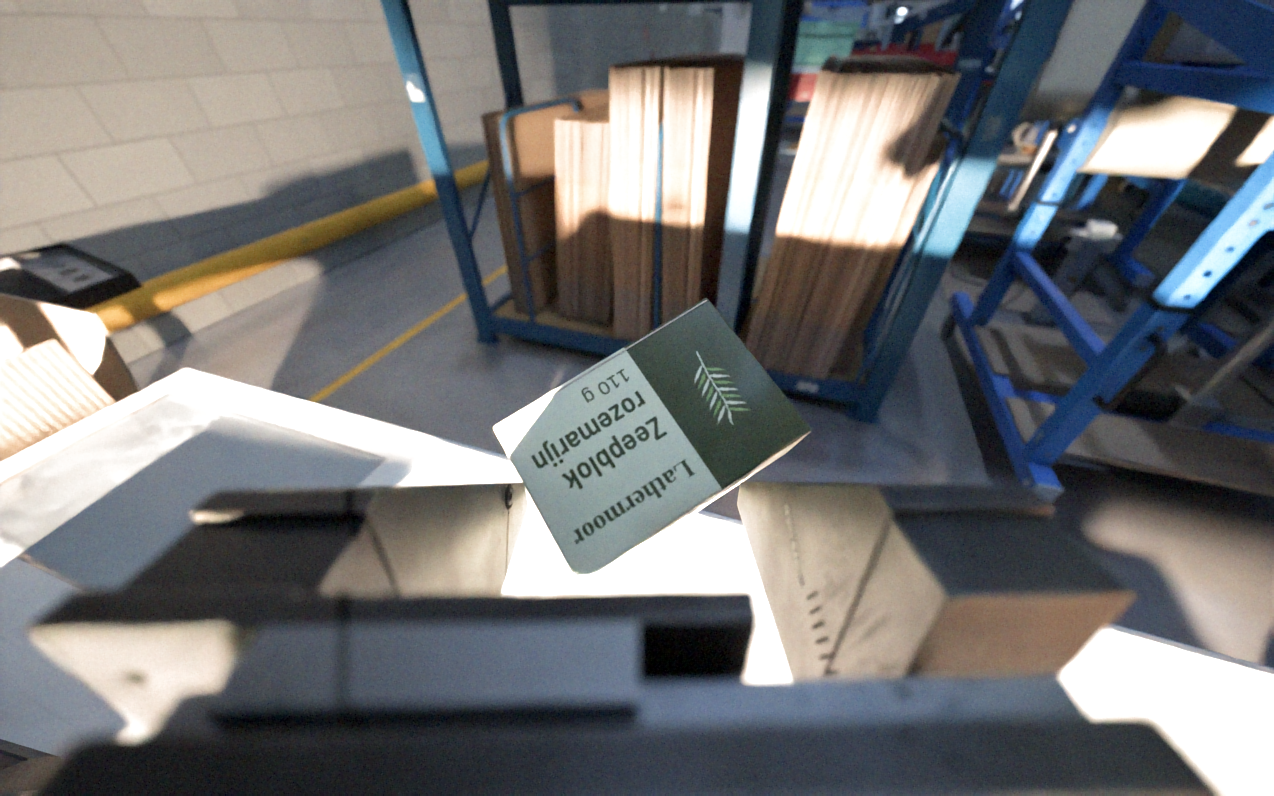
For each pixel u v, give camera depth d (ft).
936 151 4.029
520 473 0.465
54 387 1.306
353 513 0.207
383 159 9.799
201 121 6.812
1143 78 3.825
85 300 3.006
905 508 0.214
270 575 0.183
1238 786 0.643
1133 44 4.074
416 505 0.256
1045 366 5.288
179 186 6.738
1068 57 6.425
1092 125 4.592
